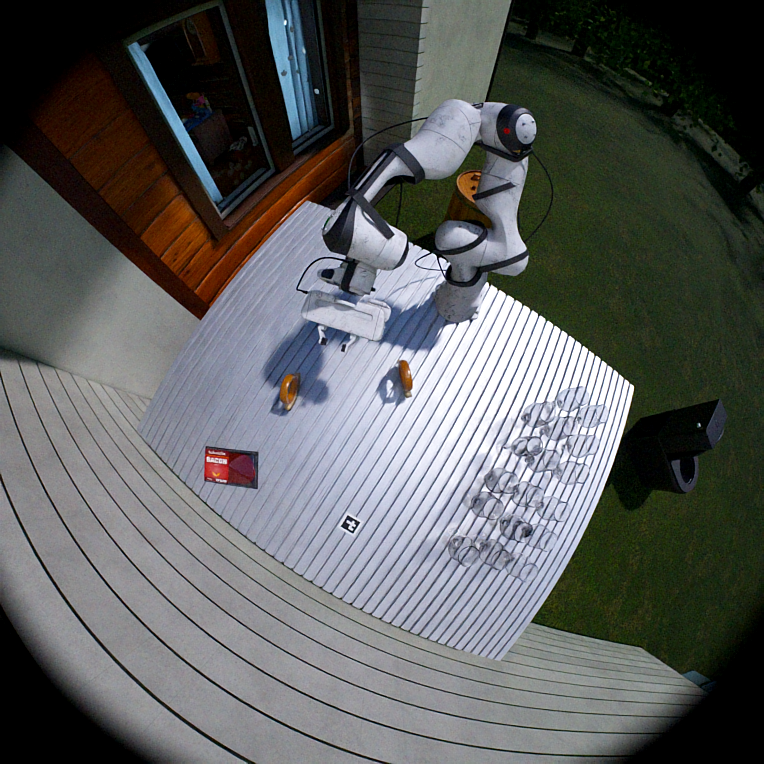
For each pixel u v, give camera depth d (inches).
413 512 33.77
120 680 7.14
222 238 61.49
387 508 33.87
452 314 38.27
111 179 27.23
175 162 35.88
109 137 22.02
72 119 15.26
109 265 36.19
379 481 34.27
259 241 74.93
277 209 73.26
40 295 24.64
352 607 36.13
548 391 37.83
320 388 36.99
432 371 37.78
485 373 37.83
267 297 40.22
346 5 33.36
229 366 37.53
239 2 19.67
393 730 13.98
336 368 37.81
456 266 28.98
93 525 17.32
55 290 27.19
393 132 75.41
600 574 60.08
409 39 41.58
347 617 32.65
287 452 34.88
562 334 39.61
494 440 36.10
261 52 31.66
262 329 38.94
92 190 25.02
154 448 34.19
